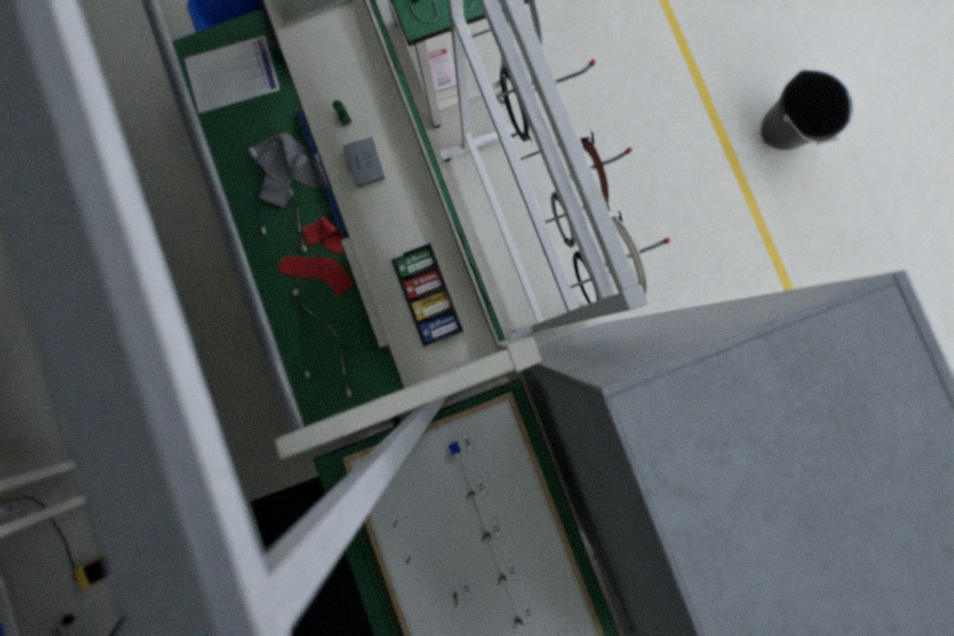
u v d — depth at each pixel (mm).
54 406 2430
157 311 344
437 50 2388
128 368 294
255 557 349
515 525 1636
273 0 1328
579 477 1484
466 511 1639
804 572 646
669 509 652
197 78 1791
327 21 1338
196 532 294
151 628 282
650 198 2528
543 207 2522
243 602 311
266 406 2433
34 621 2346
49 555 2371
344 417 710
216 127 1777
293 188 1759
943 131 2563
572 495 2154
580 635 1608
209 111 1781
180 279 2484
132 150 2539
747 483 655
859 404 665
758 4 2617
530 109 1042
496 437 1660
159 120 2552
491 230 2511
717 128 2559
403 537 1631
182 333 363
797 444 660
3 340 2455
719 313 973
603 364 884
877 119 2567
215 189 743
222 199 745
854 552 649
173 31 2593
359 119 1316
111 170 352
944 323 2480
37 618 2347
